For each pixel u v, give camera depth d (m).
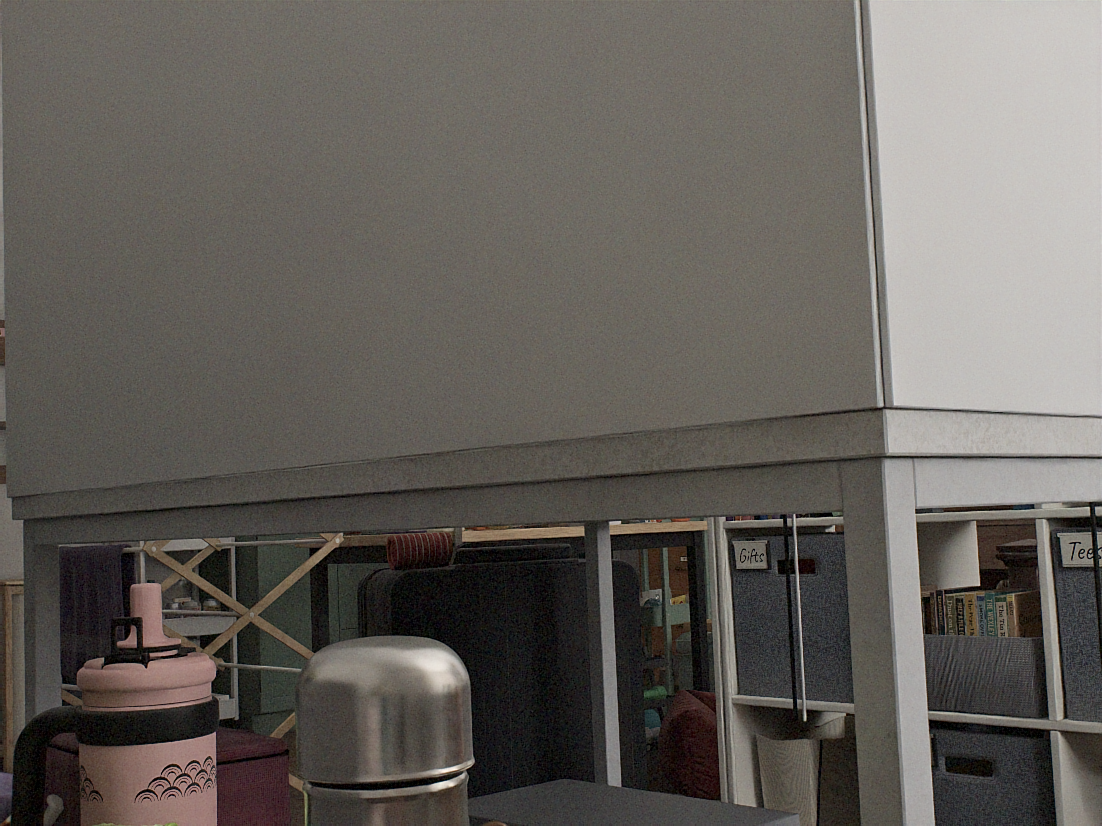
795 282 0.893
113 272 1.580
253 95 1.373
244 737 1.078
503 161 1.101
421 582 2.426
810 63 0.889
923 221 0.886
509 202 1.095
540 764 2.474
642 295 0.989
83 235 1.638
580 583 2.531
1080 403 1.006
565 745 2.494
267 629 3.712
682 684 4.842
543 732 2.481
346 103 1.258
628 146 1.003
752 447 0.923
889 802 0.853
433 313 1.160
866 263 0.855
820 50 0.884
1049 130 1.009
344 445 1.248
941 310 0.891
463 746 0.322
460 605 2.448
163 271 1.496
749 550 2.858
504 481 1.100
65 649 3.796
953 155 0.917
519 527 4.333
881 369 0.851
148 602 0.931
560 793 1.978
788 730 2.988
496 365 1.101
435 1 1.168
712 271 0.943
